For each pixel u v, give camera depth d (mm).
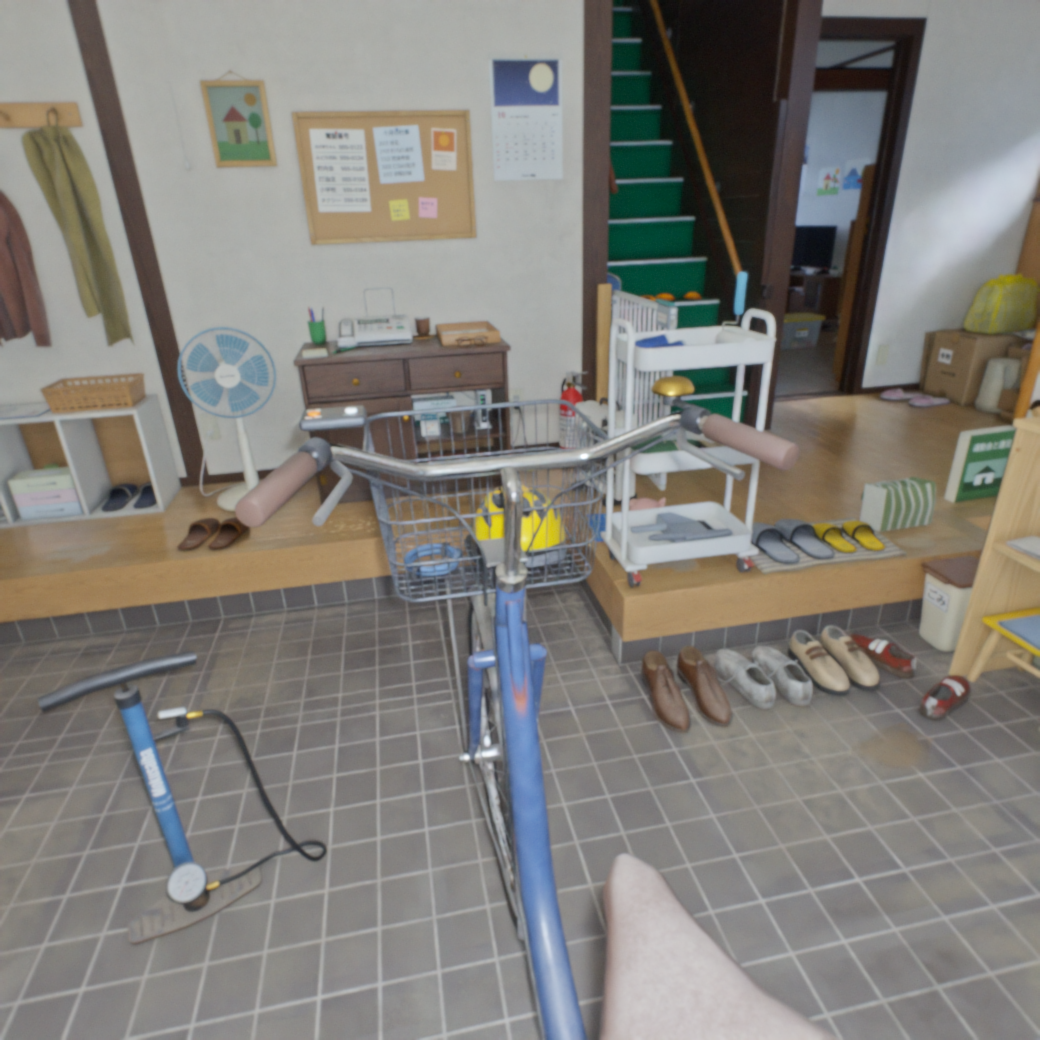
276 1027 1246
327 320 2953
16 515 2779
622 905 469
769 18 3014
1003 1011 1227
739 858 1536
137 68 2482
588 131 2852
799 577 2178
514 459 881
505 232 2950
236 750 1910
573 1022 907
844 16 3320
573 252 3038
